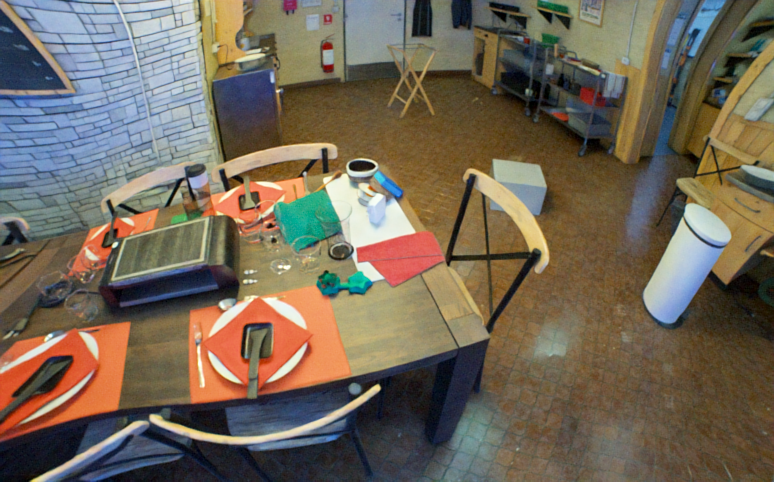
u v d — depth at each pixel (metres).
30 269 0.973
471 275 2.129
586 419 1.402
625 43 2.809
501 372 1.638
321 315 0.930
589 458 1.237
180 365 0.771
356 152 3.258
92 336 0.782
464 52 5.240
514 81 4.251
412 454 1.331
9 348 0.734
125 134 2.071
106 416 0.638
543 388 1.559
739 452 1.177
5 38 1.509
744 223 1.702
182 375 0.749
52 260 1.014
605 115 3.507
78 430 1.189
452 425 1.262
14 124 1.740
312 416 1.008
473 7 4.750
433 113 3.968
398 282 1.023
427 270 1.066
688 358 1.575
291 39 4.328
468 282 2.086
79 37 1.588
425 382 1.602
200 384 0.736
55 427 0.603
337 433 0.916
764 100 1.806
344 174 1.456
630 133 3.202
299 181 1.420
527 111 4.101
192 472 1.132
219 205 1.251
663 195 2.971
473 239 2.377
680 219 1.595
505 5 4.124
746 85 1.880
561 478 1.185
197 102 2.210
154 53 1.820
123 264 0.869
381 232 1.185
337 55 4.707
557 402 1.493
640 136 3.206
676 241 1.612
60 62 1.634
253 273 1.034
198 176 1.181
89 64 1.679
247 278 1.018
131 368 0.731
